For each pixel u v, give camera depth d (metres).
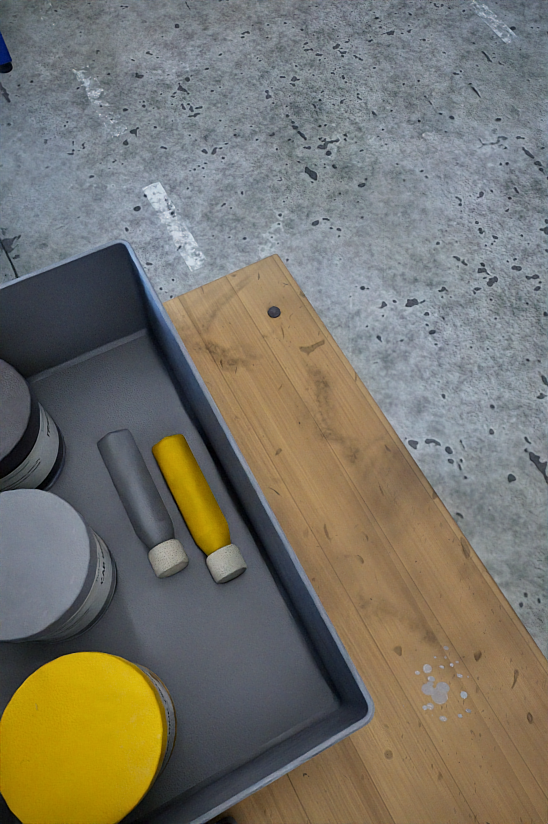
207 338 0.479
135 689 0.307
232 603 0.399
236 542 0.414
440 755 0.371
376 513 0.428
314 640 0.377
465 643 0.396
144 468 0.413
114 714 0.303
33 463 0.388
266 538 0.375
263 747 0.367
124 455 0.412
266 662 0.386
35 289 0.383
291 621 0.395
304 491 0.433
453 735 0.375
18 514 0.340
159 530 0.395
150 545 0.395
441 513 0.428
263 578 0.406
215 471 0.433
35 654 0.385
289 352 0.475
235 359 0.472
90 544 0.336
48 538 0.335
